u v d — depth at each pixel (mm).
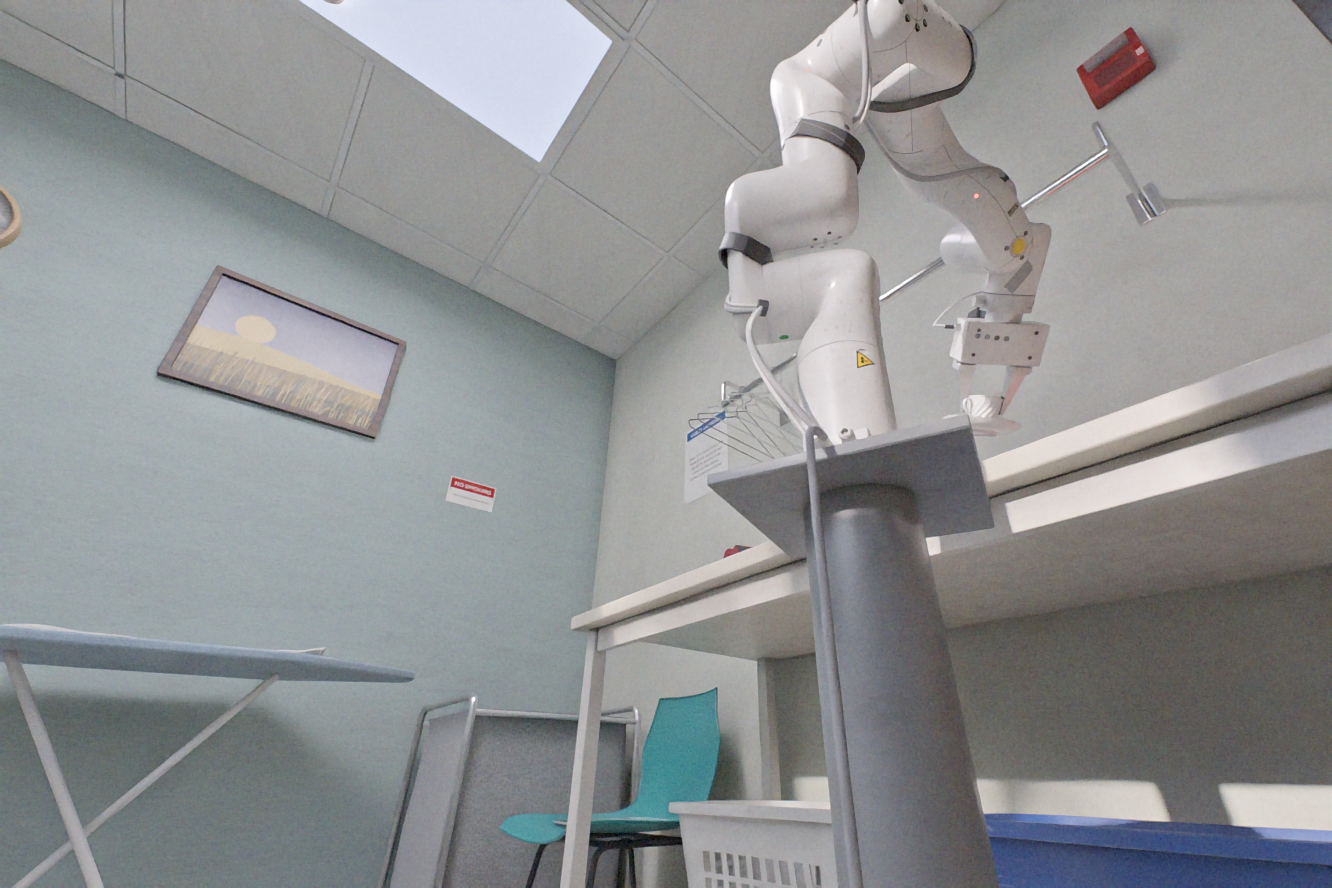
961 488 516
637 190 2477
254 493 2079
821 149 660
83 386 1907
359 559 2206
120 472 1884
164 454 1967
